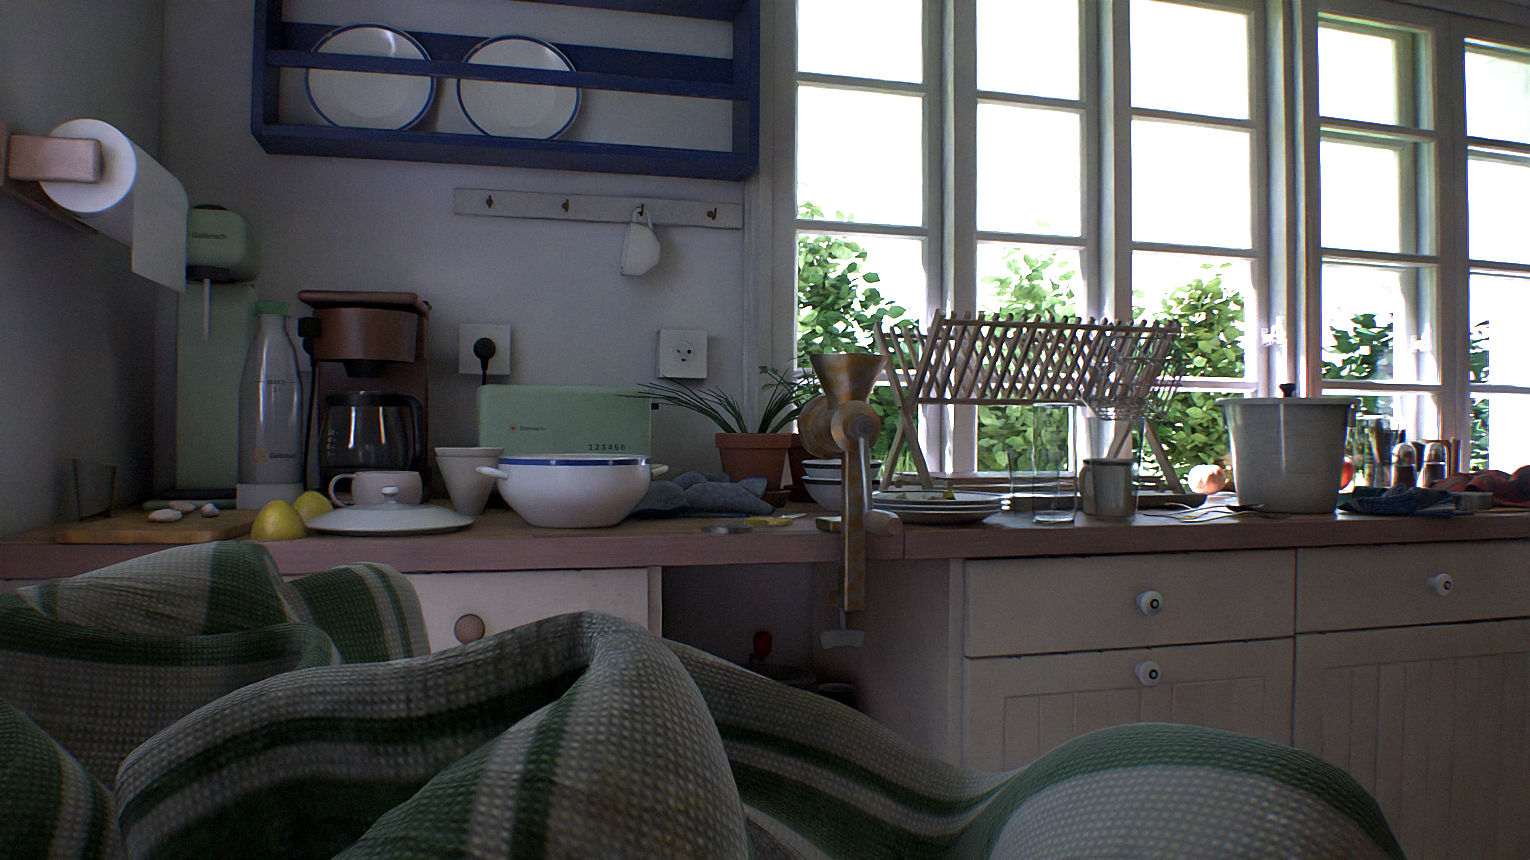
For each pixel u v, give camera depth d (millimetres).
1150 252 2190
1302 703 1455
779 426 1689
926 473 1638
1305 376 2187
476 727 165
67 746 222
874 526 1152
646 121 1871
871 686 1599
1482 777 1545
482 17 1798
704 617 1834
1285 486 1556
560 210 1817
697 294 1895
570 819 130
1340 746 1473
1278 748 155
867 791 238
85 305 1361
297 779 166
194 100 1681
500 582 1178
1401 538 1486
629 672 152
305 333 1470
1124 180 2110
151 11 1600
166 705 229
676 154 1757
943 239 2059
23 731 200
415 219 1771
